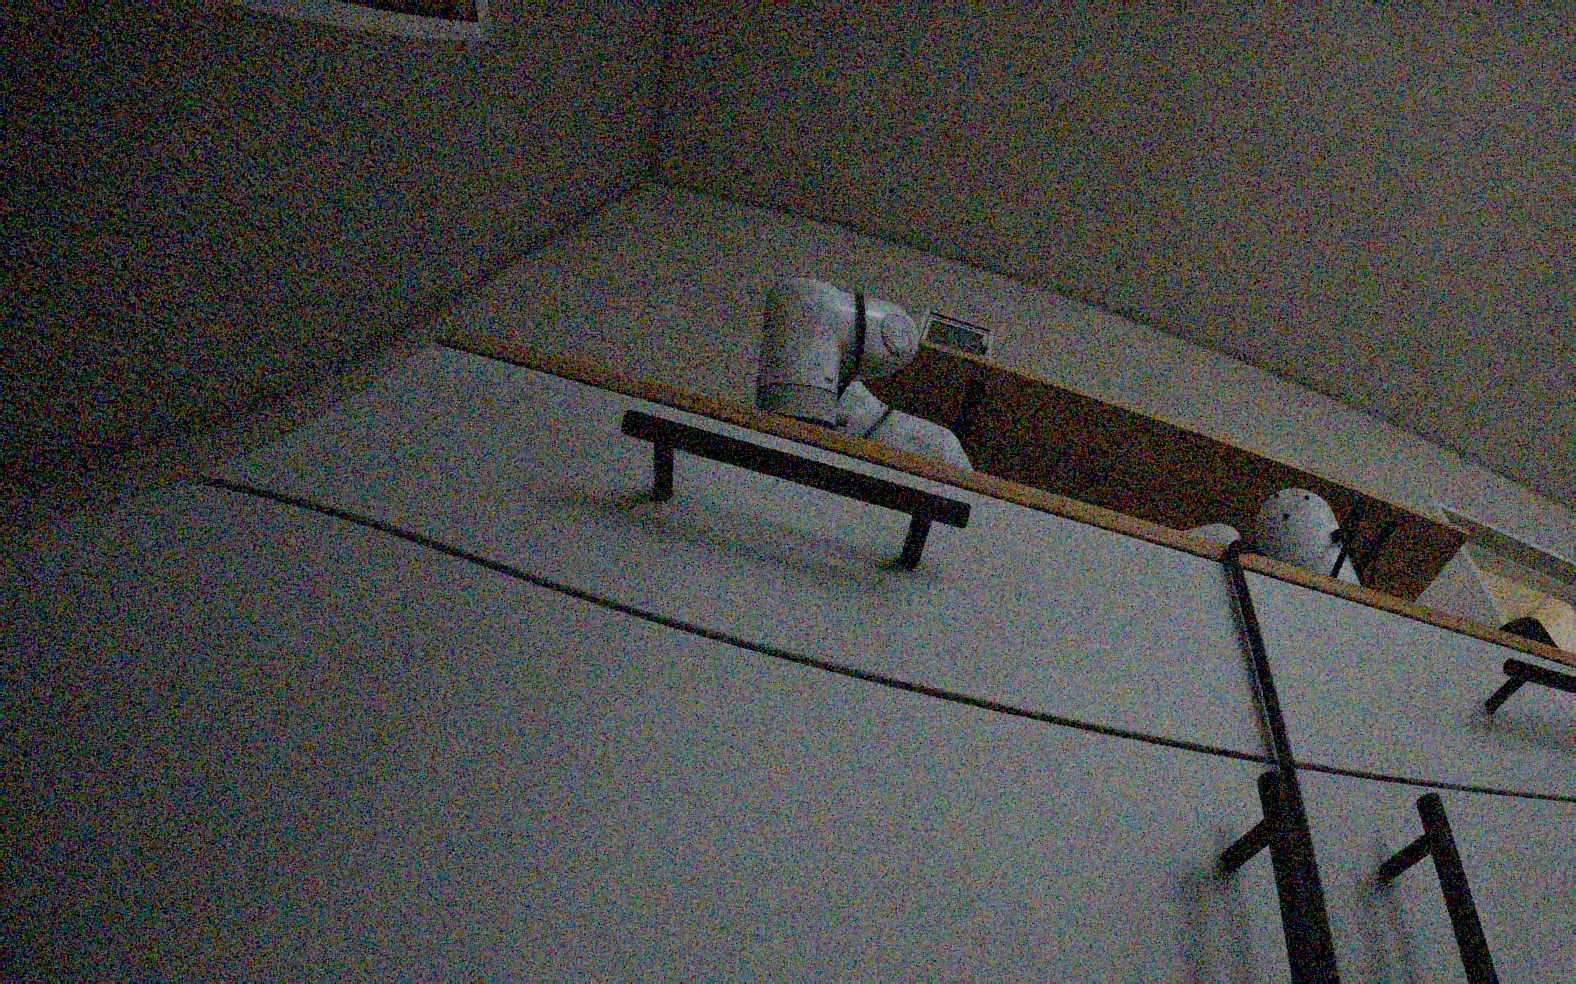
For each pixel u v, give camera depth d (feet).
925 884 0.771
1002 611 1.144
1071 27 5.079
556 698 0.757
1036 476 3.980
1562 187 5.577
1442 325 6.680
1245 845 0.882
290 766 0.570
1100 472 3.955
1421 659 1.455
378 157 2.744
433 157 3.047
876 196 6.053
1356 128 5.483
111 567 0.651
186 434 2.317
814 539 1.117
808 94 5.417
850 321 2.056
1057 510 1.396
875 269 5.742
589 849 0.648
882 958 0.688
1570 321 6.493
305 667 0.638
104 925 0.474
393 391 0.988
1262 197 5.981
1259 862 0.939
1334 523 2.526
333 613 0.693
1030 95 5.471
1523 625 2.113
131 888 0.489
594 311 3.999
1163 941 0.806
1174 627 1.256
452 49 2.946
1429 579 4.454
